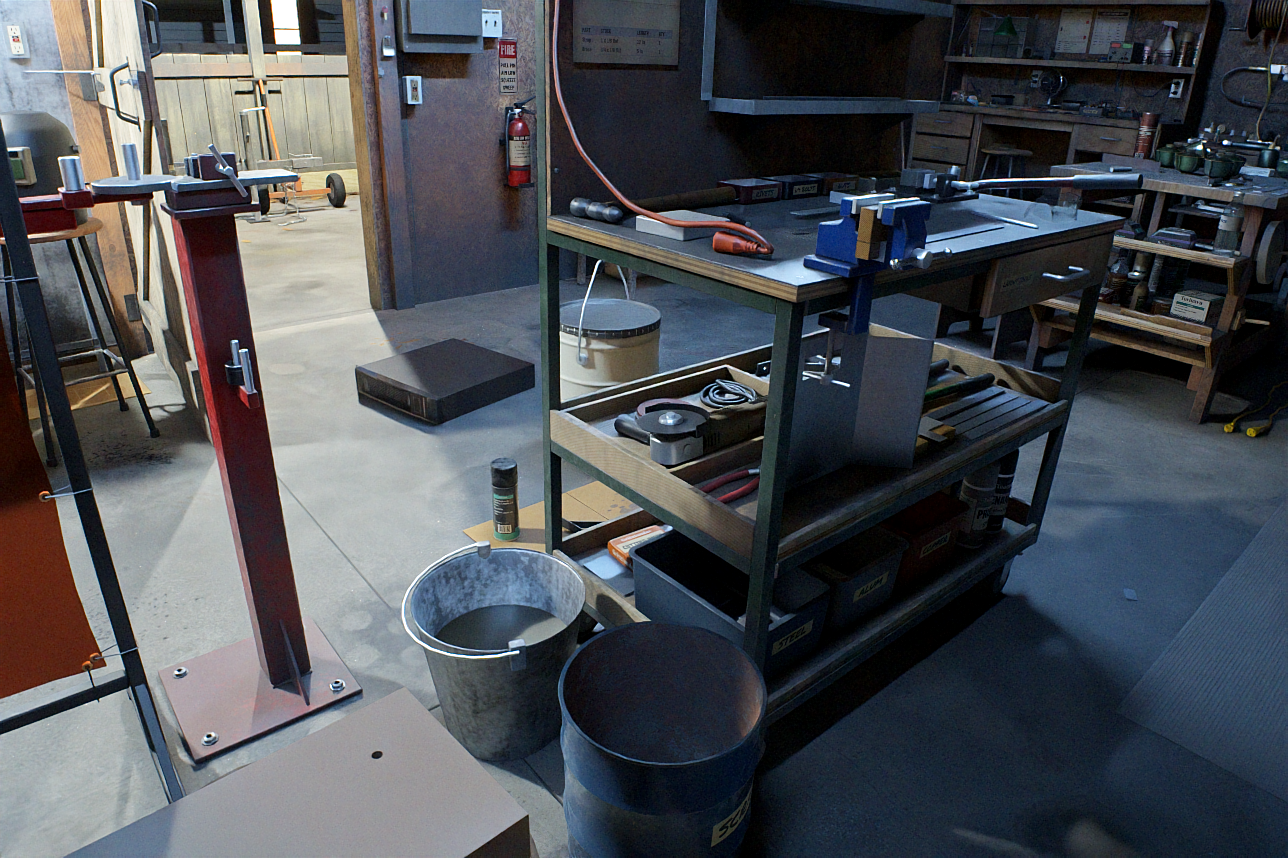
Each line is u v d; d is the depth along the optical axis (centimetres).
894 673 161.3
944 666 163.4
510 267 414.2
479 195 389.9
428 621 141.5
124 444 243.6
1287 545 208.0
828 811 130.5
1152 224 369.2
